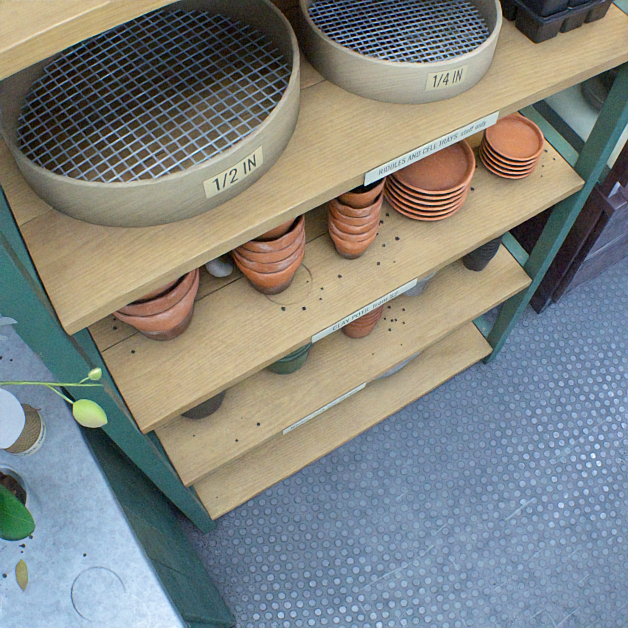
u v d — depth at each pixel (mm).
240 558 1774
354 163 775
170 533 1460
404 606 1721
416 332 1500
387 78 780
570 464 1893
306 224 1166
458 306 1529
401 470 1887
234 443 1386
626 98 1020
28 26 401
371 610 1716
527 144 1173
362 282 1119
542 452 1910
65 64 829
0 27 402
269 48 860
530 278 1565
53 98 802
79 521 940
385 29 856
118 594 895
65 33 411
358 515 1830
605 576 1747
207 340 1070
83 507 949
